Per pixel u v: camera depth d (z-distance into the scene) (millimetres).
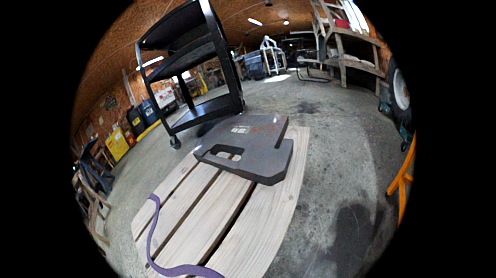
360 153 323
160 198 294
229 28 3043
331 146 438
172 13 249
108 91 1425
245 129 402
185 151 837
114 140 1879
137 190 613
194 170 363
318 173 369
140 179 733
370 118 433
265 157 267
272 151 275
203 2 247
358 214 169
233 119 511
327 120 601
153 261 119
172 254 141
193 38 734
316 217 252
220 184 287
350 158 339
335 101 781
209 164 356
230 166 287
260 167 248
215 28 389
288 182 232
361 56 802
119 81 1729
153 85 3163
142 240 157
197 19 500
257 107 1099
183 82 1045
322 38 991
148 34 296
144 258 106
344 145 405
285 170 233
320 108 748
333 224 205
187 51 461
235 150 351
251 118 462
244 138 359
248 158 282
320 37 956
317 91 1092
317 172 374
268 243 146
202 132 1020
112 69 872
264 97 1325
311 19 1972
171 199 282
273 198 215
